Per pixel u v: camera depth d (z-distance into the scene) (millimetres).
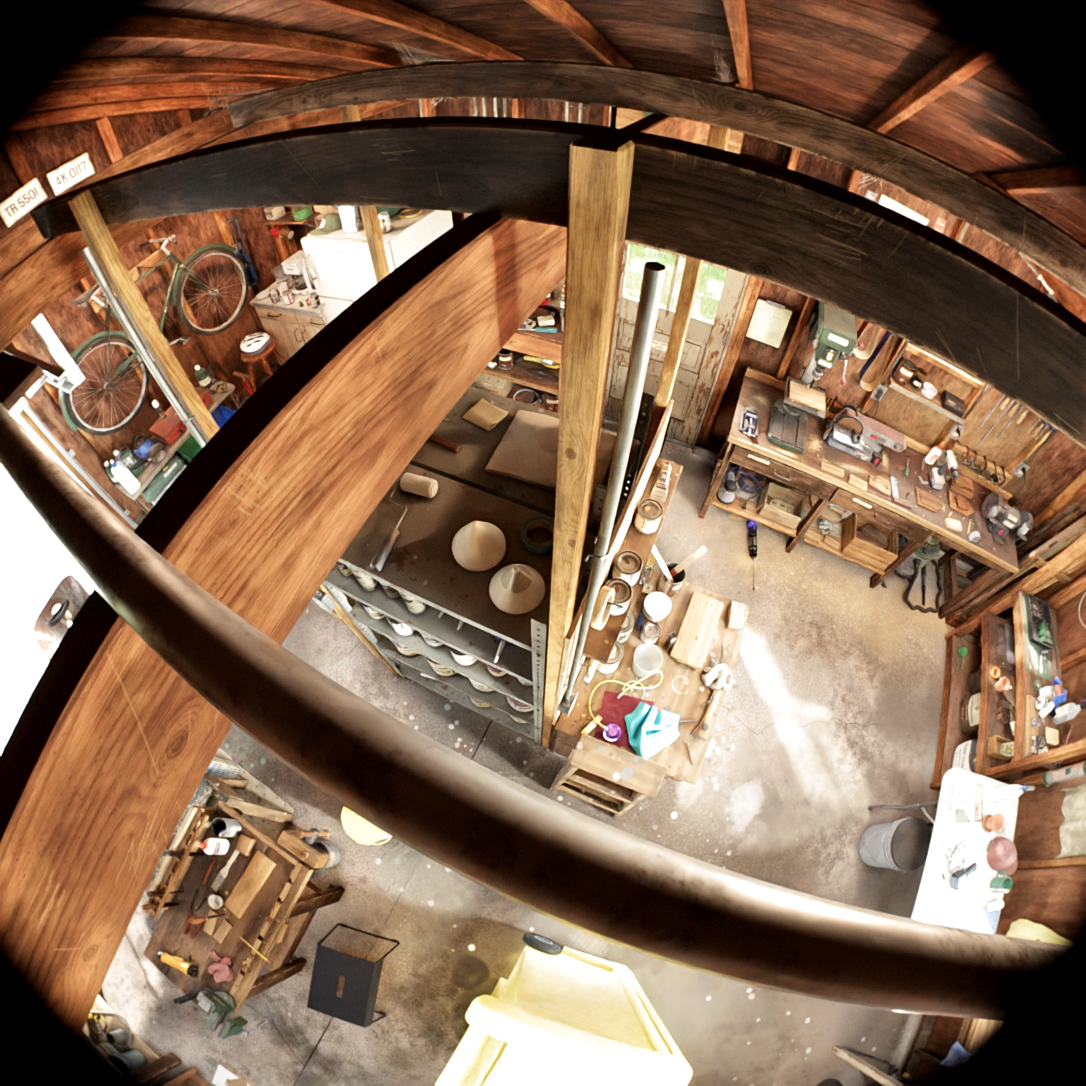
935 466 2525
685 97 652
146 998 1565
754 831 2276
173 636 147
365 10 969
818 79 1140
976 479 2473
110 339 2225
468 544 1289
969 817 1550
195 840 1399
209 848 1396
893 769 2372
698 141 1011
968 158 1153
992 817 1476
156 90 1478
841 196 245
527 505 1461
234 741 2529
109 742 188
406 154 350
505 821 121
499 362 3436
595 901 109
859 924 101
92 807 177
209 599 166
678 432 3591
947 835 1532
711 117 666
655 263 354
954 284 242
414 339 342
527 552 1360
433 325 356
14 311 639
